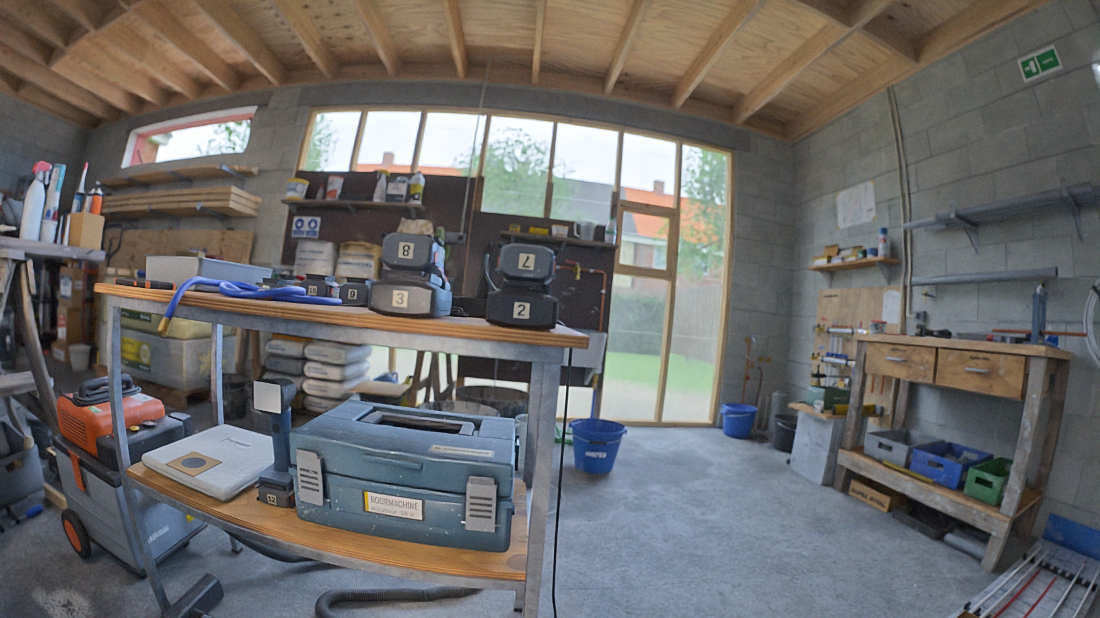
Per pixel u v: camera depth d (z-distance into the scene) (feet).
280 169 9.033
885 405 6.729
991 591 2.003
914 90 5.705
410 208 8.845
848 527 4.522
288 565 2.899
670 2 6.750
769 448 8.665
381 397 7.422
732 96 10.063
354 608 2.636
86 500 1.467
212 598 1.929
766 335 10.625
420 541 1.946
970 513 3.044
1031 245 3.421
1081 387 2.308
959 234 5.056
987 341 3.396
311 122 9.215
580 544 4.404
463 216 9.351
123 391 2.179
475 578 1.799
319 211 8.978
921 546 3.555
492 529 1.940
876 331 5.655
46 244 1.688
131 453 1.828
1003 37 2.981
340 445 1.893
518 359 1.798
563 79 10.215
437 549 1.939
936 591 2.548
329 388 7.373
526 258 1.764
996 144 3.896
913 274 6.294
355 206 8.912
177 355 5.783
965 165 4.729
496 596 3.251
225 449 2.241
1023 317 3.618
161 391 5.526
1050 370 2.747
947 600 2.321
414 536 1.942
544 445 1.816
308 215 8.942
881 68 6.491
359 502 1.905
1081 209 2.284
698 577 3.725
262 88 8.857
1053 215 2.889
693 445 8.826
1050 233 2.993
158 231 8.127
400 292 1.675
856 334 6.015
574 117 10.016
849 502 5.365
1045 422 2.928
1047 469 2.600
